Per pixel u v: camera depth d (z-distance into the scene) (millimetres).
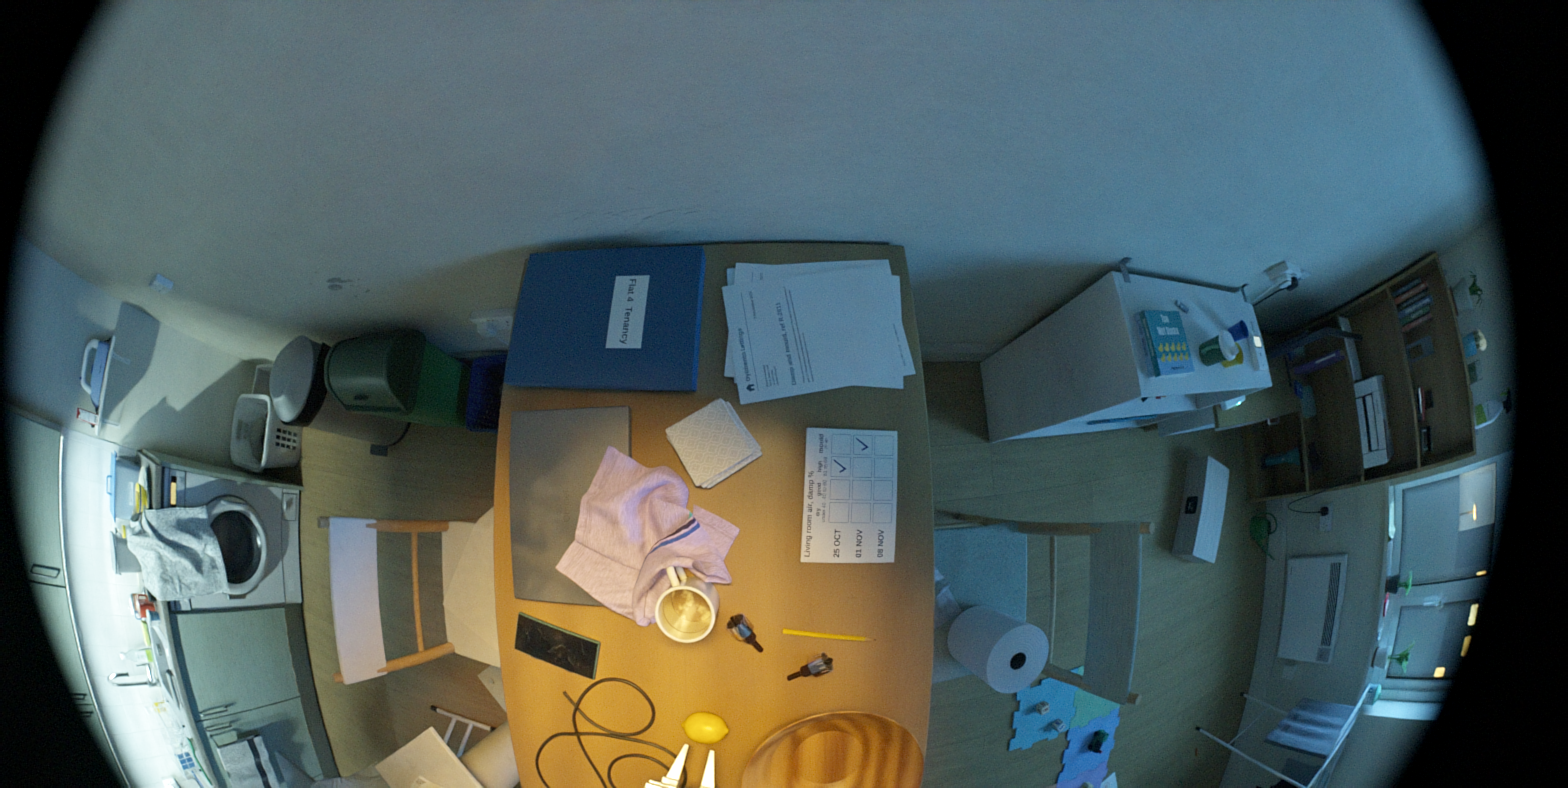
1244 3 143
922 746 533
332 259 669
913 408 695
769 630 602
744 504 656
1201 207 526
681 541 619
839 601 613
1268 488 1205
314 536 1270
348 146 403
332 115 338
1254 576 1149
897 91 447
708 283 757
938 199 653
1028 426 1160
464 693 1138
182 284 511
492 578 873
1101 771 965
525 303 702
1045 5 285
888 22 352
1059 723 1053
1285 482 1128
